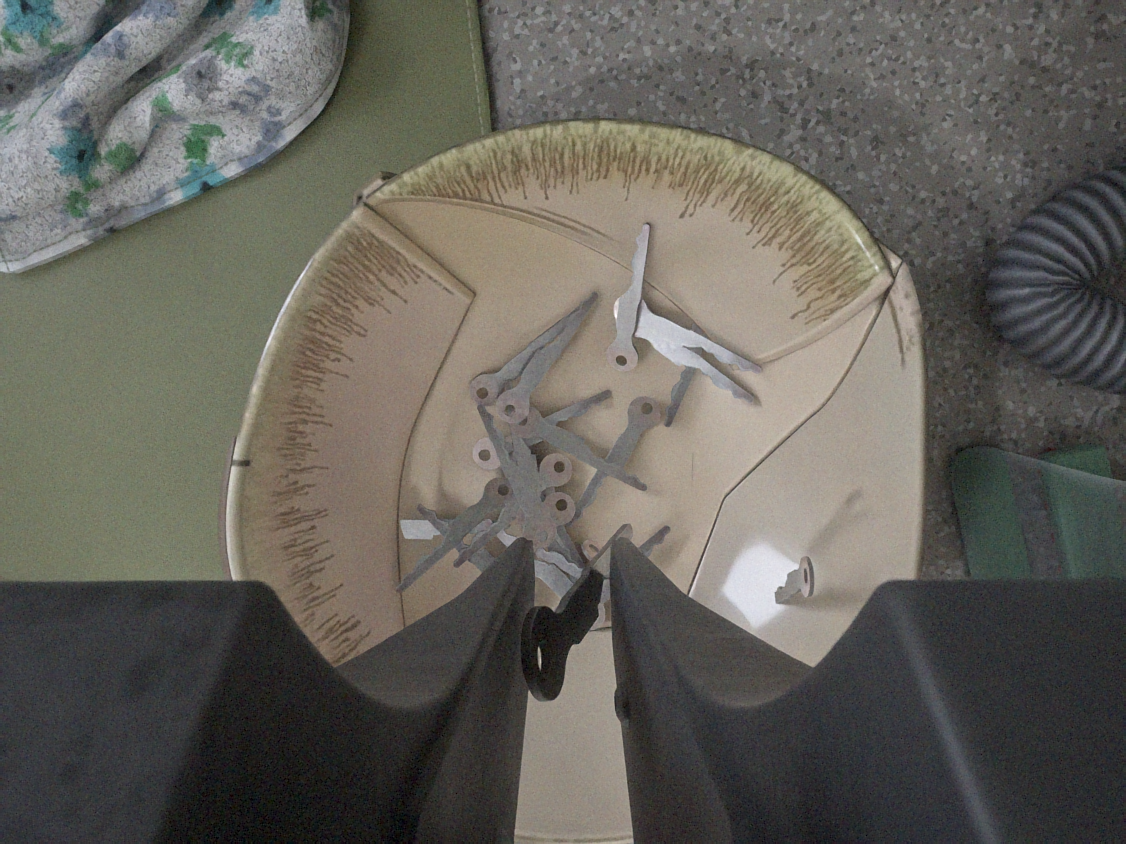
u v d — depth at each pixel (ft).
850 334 0.950
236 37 1.028
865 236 0.881
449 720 0.220
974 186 1.052
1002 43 1.034
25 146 1.016
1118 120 1.032
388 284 0.972
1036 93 1.036
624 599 0.372
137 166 1.103
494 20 1.076
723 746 0.190
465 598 0.332
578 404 1.080
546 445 1.094
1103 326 0.960
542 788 0.957
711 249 0.978
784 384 1.026
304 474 0.975
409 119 1.084
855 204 1.065
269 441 0.927
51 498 1.173
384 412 1.038
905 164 1.056
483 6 1.076
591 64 1.073
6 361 1.158
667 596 0.333
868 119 1.054
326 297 0.924
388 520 1.052
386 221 0.925
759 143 1.067
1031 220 0.993
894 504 0.923
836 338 0.965
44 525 1.177
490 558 1.072
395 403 1.044
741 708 0.173
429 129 1.084
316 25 1.018
